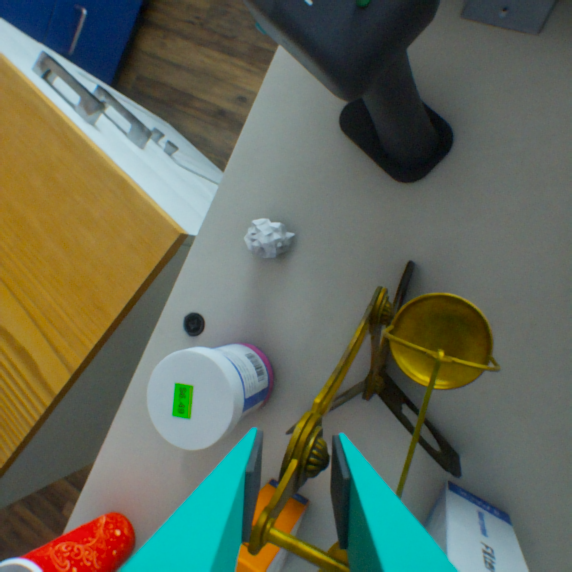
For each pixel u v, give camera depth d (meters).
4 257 0.681
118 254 0.608
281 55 0.409
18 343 0.668
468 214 0.352
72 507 1.618
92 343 0.620
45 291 0.651
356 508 0.095
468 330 0.171
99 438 0.904
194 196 0.821
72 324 0.633
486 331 0.166
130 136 0.836
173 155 1.036
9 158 0.681
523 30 0.340
